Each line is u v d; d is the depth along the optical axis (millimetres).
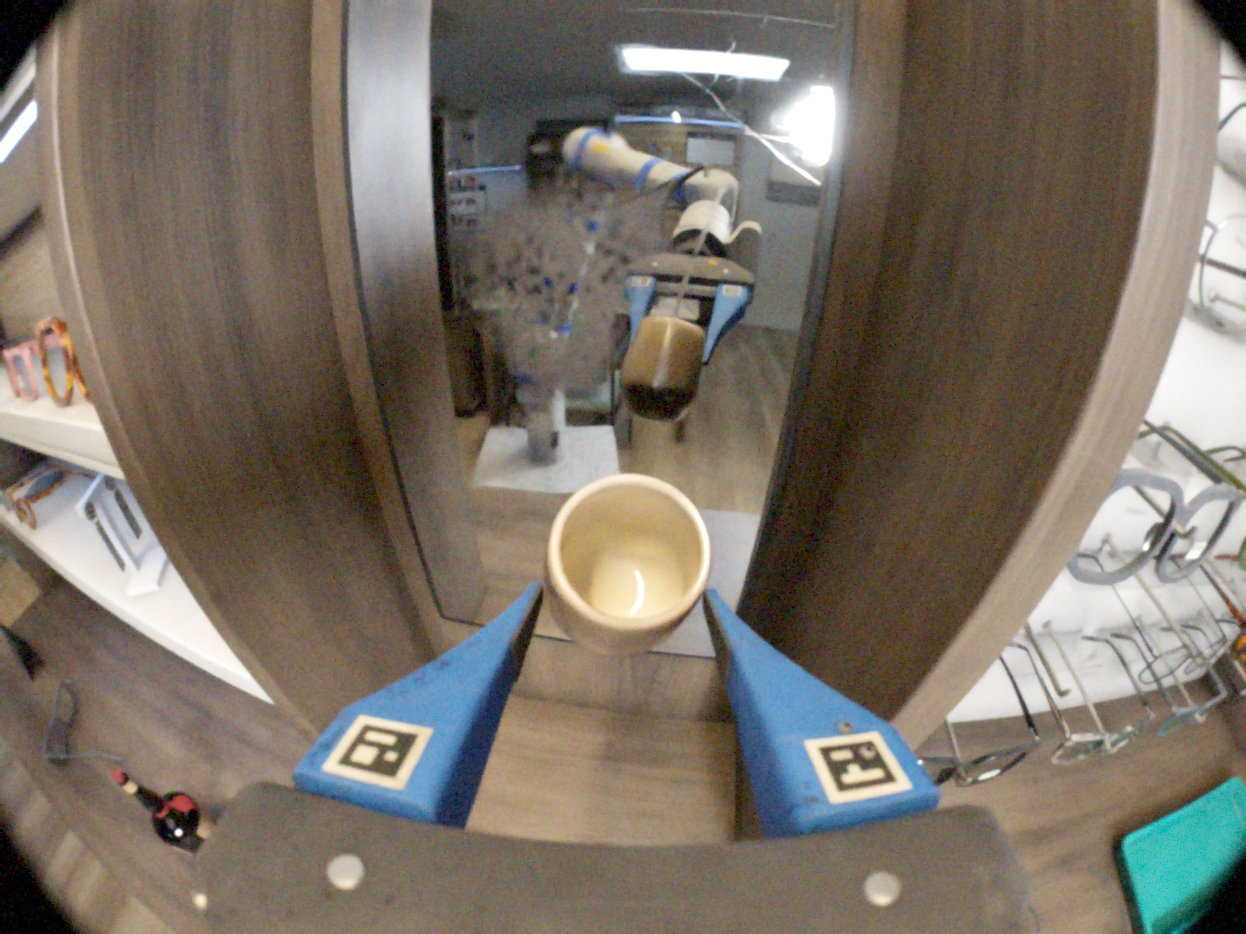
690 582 202
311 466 290
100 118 86
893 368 216
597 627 157
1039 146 93
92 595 311
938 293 169
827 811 67
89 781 265
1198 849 195
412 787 69
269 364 239
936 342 172
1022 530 112
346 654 335
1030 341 111
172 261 154
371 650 372
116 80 84
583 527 227
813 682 111
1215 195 141
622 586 237
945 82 139
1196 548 132
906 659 169
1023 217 108
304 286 257
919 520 178
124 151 106
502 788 422
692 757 465
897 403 210
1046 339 104
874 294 242
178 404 175
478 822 385
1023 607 126
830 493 301
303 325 264
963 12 110
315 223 253
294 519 275
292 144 210
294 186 224
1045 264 101
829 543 291
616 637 161
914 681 158
